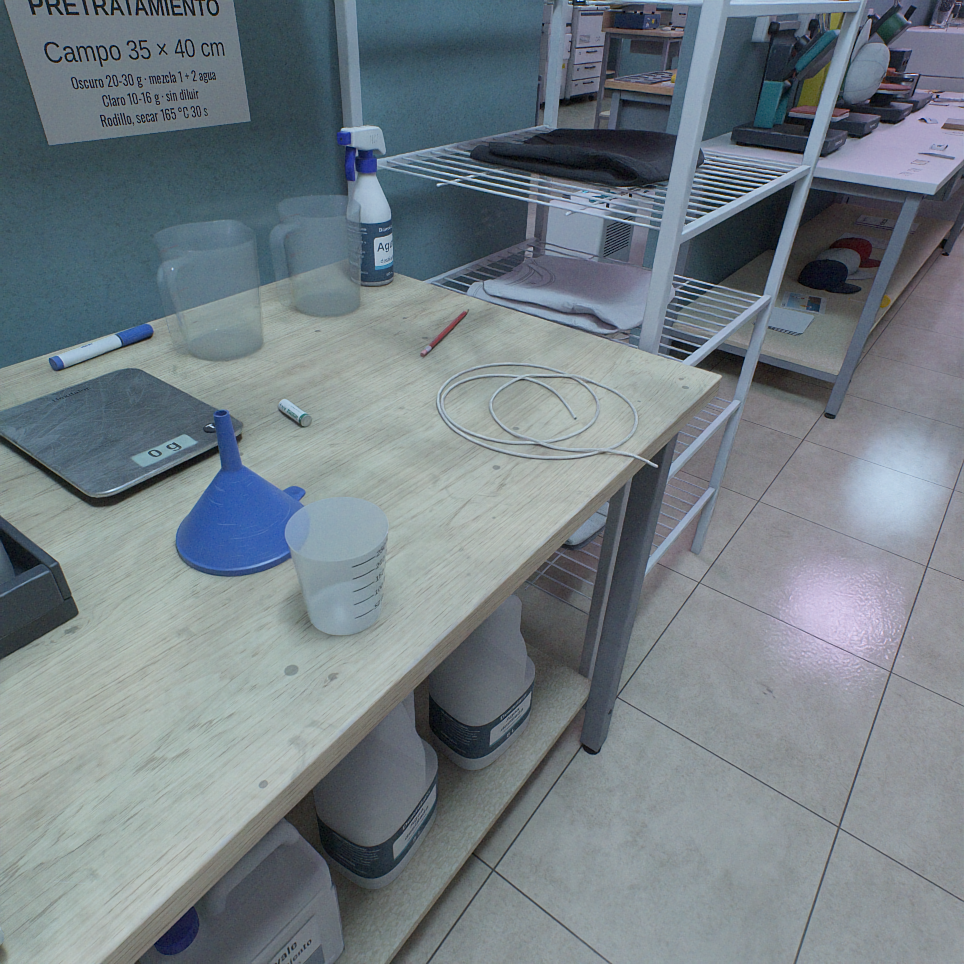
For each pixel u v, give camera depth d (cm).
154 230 101.4
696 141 85.0
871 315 229.4
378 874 99.0
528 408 84.4
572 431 80.4
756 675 156.5
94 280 97.3
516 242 177.2
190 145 101.0
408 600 57.6
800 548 192.9
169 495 67.8
